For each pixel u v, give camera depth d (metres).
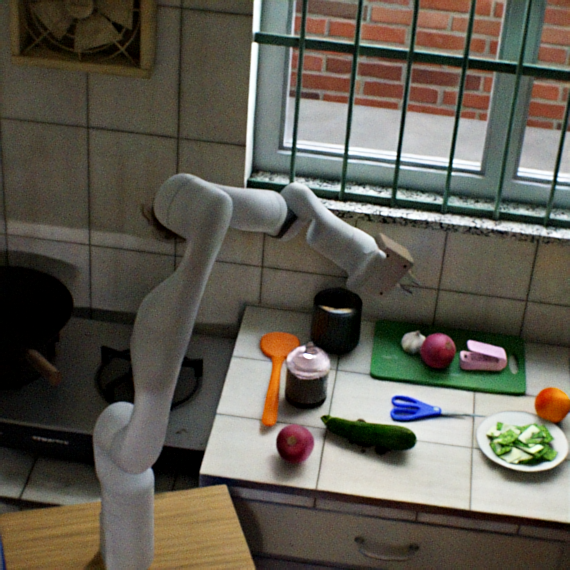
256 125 3.009
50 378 2.595
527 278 3.010
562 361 3.032
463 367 2.960
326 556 2.747
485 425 2.799
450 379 2.932
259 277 3.099
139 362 2.173
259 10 2.830
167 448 2.790
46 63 2.798
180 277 2.109
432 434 2.792
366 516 2.672
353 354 3.001
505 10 2.802
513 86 2.879
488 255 2.991
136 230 3.071
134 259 3.115
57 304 2.973
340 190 2.967
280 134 3.030
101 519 2.380
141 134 2.934
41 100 2.918
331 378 2.925
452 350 2.927
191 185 2.088
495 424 2.811
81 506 2.537
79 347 3.022
